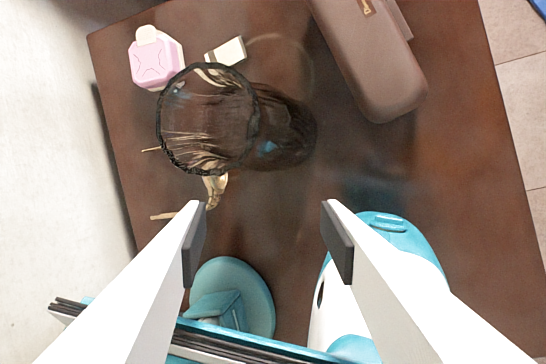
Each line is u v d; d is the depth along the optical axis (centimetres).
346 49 34.8
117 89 47.1
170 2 44.6
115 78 47.1
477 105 37.0
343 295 20.2
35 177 39.7
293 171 42.1
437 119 38.0
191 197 45.5
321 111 40.9
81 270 42.6
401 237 26.7
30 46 43.1
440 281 22.1
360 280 8.2
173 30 44.7
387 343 6.5
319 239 41.8
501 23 88.3
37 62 43.6
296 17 41.0
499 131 36.7
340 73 40.2
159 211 46.7
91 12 55.6
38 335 35.8
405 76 33.6
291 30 41.2
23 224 37.1
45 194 40.4
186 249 8.5
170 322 7.3
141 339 5.3
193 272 9.0
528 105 87.9
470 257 38.0
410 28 38.1
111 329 5.2
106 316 5.6
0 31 39.7
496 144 36.8
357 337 15.9
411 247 25.0
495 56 89.0
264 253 43.6
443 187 38.3
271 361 9.3
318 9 35.5
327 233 10.7
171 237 8.6
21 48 41.9
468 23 36.8
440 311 5.7
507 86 88.8
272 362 9.2
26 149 39.4
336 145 40.8
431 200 38.6
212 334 10.8
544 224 88.5
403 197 39.3
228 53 42.5
